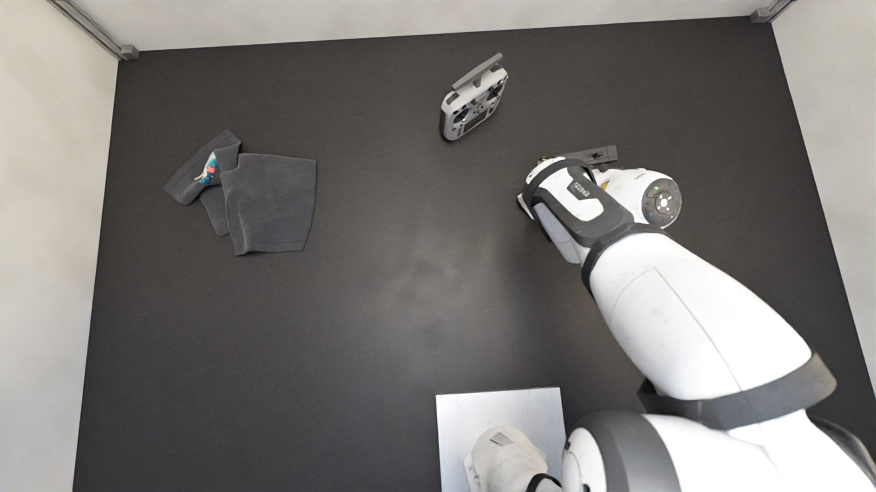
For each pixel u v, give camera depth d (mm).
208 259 913
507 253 913
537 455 751
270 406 847
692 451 226
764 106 985
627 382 854
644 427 239
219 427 839
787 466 221
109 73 988
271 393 853
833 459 227
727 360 235
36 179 782
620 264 348
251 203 911
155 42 999
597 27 1033
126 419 843
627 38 1026
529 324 880
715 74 1004
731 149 962
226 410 846
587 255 378
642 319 295
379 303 891
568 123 978
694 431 241
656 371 277
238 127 980
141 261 913
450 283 899
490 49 1021
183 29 963
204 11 913
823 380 225
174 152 967
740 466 219
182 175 948
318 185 948
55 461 785
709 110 984
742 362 231
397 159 961
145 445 833
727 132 971
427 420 840
